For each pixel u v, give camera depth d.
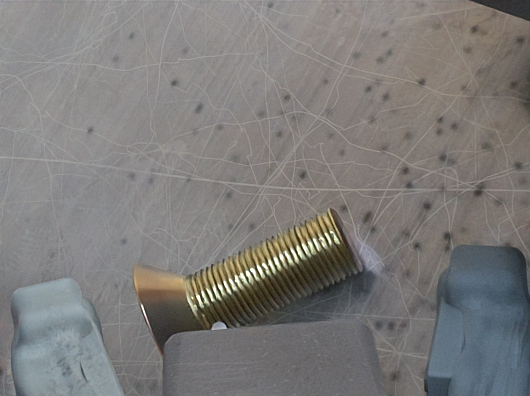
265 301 0.291
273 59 0.338
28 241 0.355
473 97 0.302
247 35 0.346
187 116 0.345
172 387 0.184
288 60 0.335
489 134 0.295
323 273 0.288
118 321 0.327
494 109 0.298
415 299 0.287
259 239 0.316
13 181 0.368
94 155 0.356
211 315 0.291
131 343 0.322
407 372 0.281
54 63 0.380
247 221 0.320
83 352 0.261
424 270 0.289
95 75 0.369
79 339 0.265
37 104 0.376
